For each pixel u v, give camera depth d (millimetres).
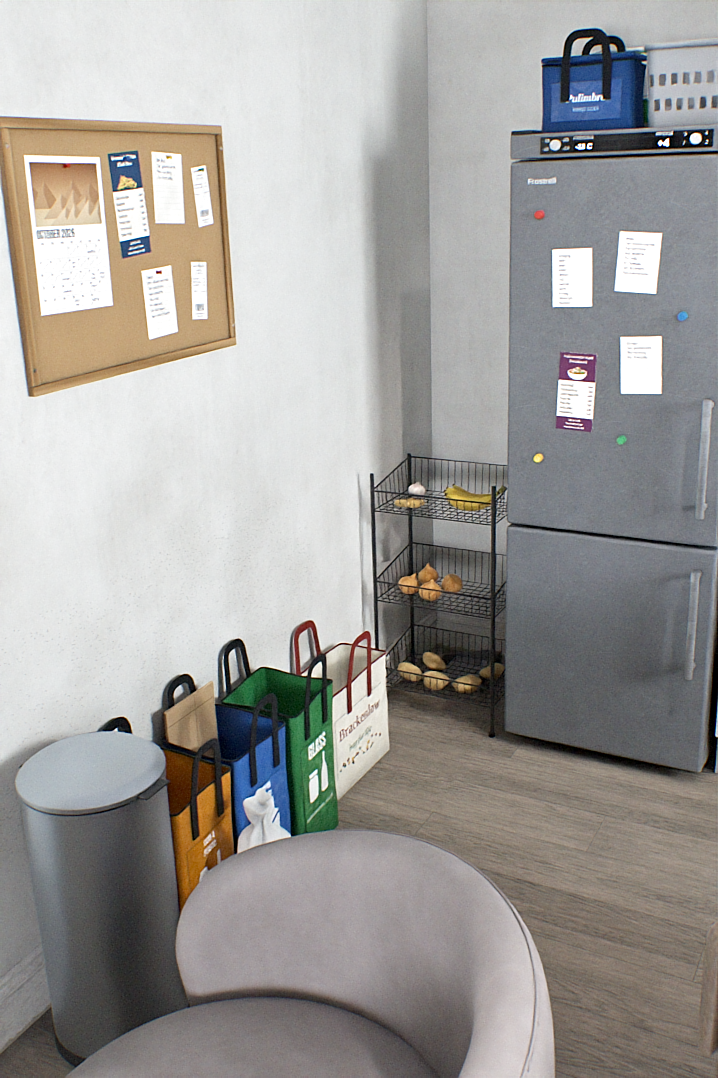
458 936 1504
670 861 2751
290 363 2931
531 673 3218
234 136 2581
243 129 2609
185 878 2322
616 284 2762
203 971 1815
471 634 3640
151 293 2362
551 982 2354
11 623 2123
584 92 2802
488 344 3635
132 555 2431
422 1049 1698
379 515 3534
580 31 2749
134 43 2234
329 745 2861
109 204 2214
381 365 3416
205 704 2675
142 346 2360
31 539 2144
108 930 2046
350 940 1756
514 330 2929
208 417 2625
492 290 3572
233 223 2620
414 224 3505
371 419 3400
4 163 1948
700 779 3115
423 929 1617
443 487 3876
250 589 2889
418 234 3540
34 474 2130
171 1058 1658
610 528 2966
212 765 2464
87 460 2261
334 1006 1813
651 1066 2122
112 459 2331
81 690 2332
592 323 2823
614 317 2791
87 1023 2115
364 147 3150
